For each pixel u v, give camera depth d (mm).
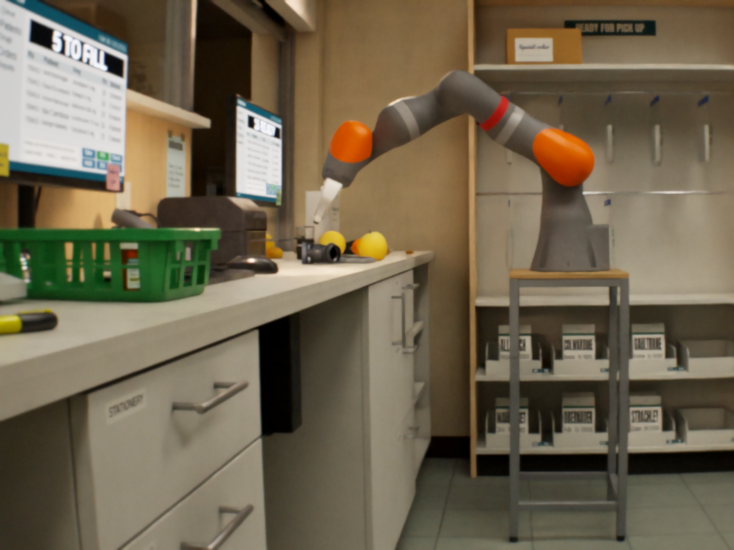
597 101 3880
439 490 3393
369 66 3946
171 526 824
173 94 2519
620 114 3875
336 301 2085
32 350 605
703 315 3844
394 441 2492
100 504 673
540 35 3640
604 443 3568
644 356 3609
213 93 8408
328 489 2080
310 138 3853
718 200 3848
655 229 3860
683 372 3574
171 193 2400
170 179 2392
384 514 2266
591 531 2876
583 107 3883
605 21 3883
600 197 3874
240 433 1067
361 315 2091
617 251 3867
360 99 3946
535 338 3879
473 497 3297
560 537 2825
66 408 665
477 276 3856
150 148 2254
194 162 8408
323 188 2686
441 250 3919
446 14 3933
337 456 2080
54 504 664
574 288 3874
